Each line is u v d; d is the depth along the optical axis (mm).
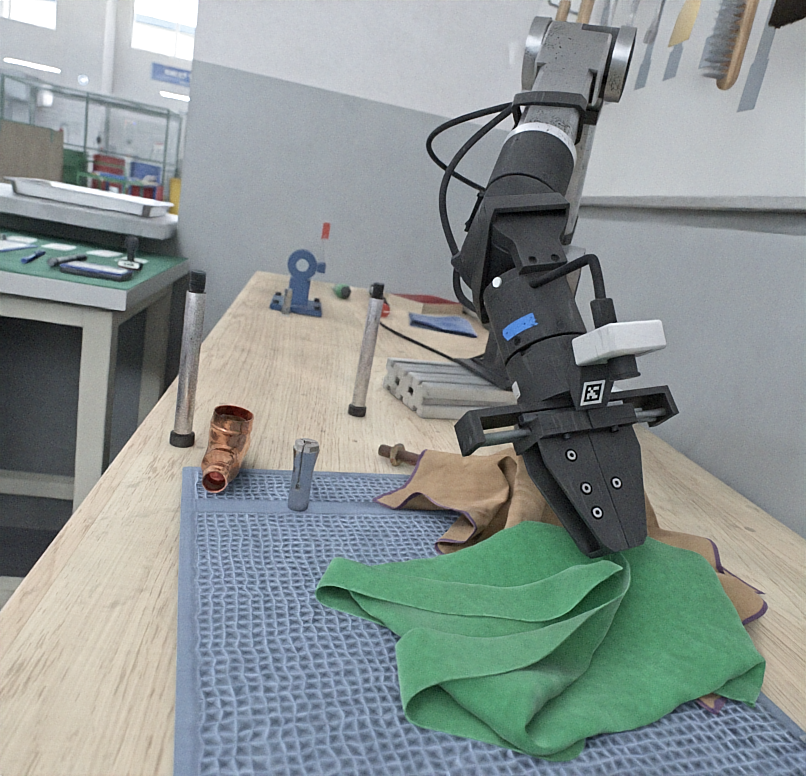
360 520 459
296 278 1228
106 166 11609
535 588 384
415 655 302
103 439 1233
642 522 372
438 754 271
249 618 333
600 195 1110
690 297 842
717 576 403
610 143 1101
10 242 1367
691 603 379
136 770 241
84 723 256
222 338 918
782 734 325
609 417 389
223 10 1556
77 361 1743
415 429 689
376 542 434
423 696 300
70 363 1742
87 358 1184
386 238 1771
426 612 356
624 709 312
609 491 374
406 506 483
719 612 377
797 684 374
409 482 530
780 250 695
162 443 530
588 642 346
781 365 670
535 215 419
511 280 412
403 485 528
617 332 332
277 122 1645
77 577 343
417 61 1653
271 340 964
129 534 392
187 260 1682
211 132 1629
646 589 382
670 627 364
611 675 335
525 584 392
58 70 14685
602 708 306
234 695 281
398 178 1729
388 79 1655
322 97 1644
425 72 1663
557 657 340
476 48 1665
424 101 1683
